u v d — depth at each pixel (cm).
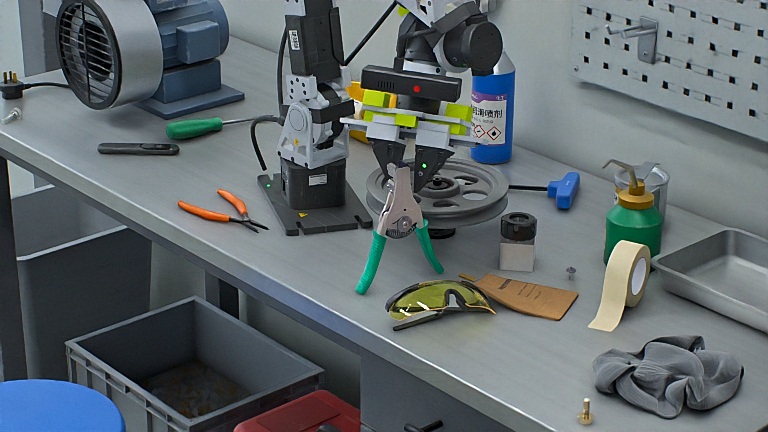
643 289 211.0
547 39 251.4
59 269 324.4
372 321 205.1
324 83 231.3
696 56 227.5
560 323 204.9
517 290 212.5
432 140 207.7
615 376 186.1
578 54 244.5
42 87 285.5
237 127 268.0
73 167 251.6
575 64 245.5
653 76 234.5
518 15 254.8
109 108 267.5
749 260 220.5
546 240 227.9
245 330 307.6
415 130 209.9
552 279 216.5
